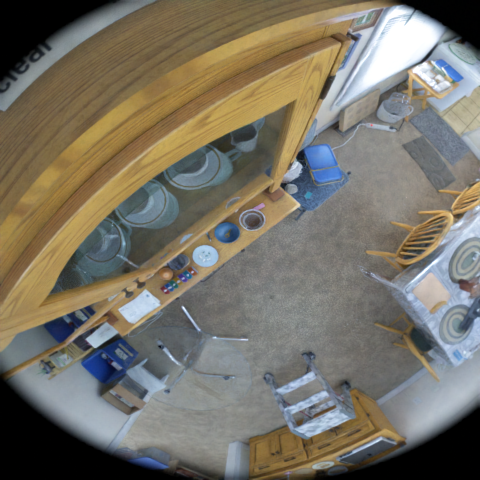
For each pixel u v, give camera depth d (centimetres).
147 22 9.7
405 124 217.7
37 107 9.6
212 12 9.7
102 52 9.7
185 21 9.7
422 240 147.6
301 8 9.7
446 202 214.4
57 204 18.9
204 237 132.6
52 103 9.6
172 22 9.7
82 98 9.5
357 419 157.0
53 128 9.5
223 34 9.6
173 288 129.0
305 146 161.1
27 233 18.1
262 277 213.1
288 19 9.7
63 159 9.9
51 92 9.6
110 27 9.8
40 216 18.0
